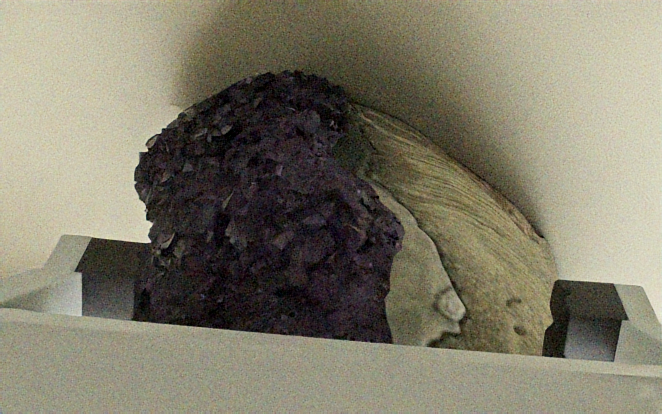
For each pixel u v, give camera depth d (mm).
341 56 288
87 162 297
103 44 289
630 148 291
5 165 298
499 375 156
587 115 289
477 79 288
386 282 209
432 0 284
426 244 221
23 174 298
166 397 142
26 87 292
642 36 284
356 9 285
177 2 286
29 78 292
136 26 288
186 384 145
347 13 285
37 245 303
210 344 154
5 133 296
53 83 292
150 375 146
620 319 198
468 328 212
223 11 286
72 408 137
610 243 297
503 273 237
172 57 289
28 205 300
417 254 217
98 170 297
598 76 287
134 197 299
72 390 140
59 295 187
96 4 287
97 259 196
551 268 277
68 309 189
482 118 290
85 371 145
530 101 289
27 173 298
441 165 269
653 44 284
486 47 286
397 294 208
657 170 292
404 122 291
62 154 296
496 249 246
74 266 192
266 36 287
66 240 201
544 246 287
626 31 284
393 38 286
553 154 292
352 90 290
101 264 194
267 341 158
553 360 163
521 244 268
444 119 291
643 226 295
